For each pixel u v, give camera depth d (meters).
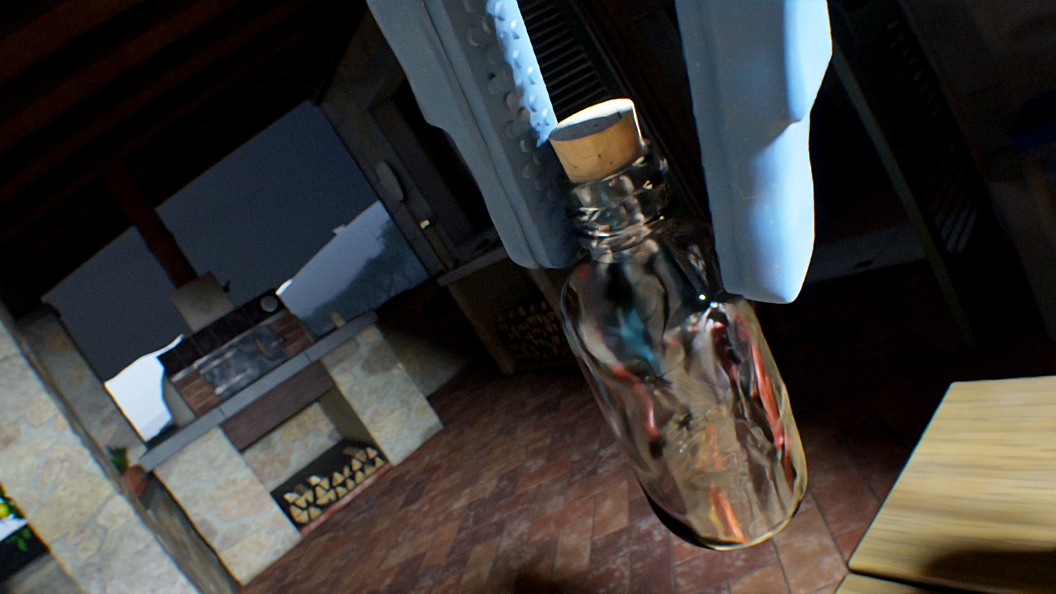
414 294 5.627
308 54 4.713
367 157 5.624
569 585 1.854
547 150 0.113
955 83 1.990
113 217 4.385
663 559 1.721
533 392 3.856
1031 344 1.599
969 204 2.674
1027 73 1.805
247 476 3.642
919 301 2.189
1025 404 0.418
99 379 4.301
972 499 0.375
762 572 1.460
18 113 2.364
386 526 3.160
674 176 3.153
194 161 5.150
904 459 1.521
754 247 0.090
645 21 3.222
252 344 3.968
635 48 3.042
